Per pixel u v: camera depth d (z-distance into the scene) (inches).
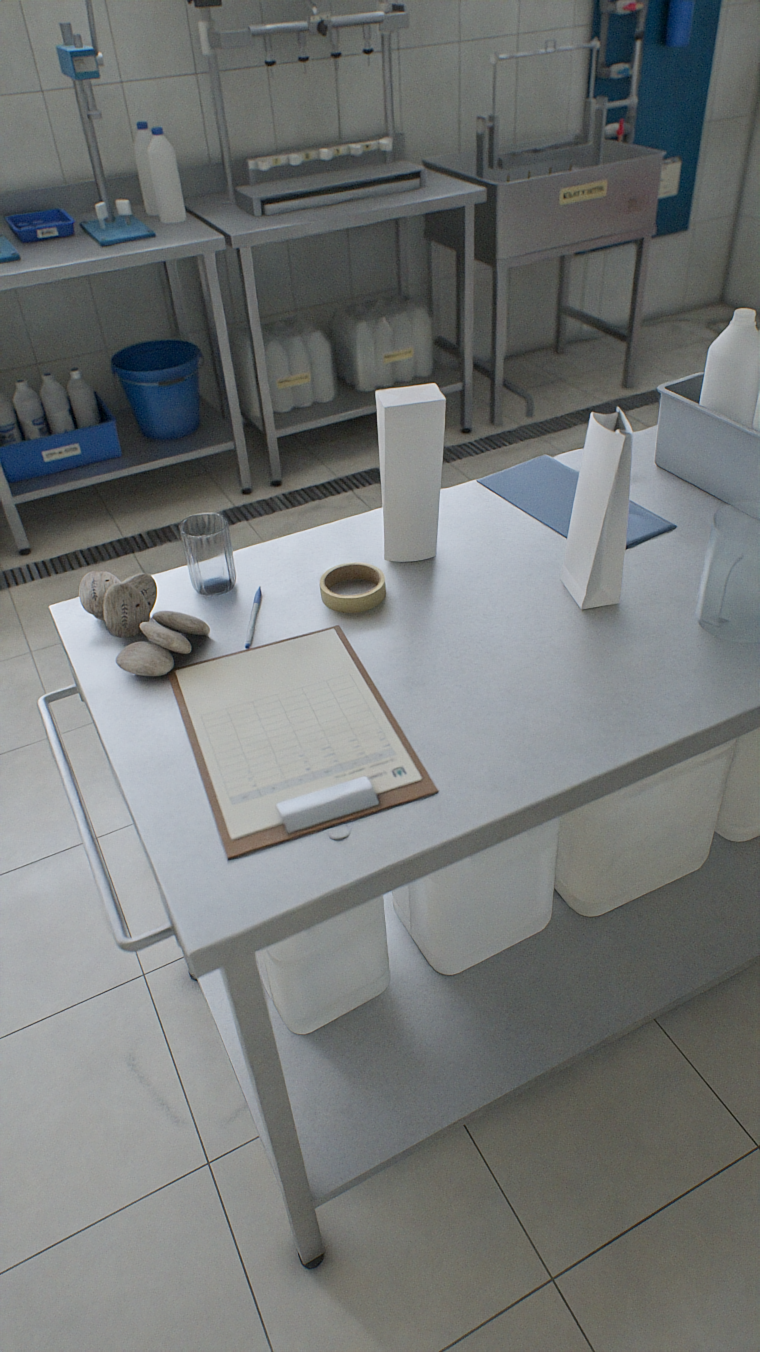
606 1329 52.85
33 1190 60.25
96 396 129.26
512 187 125.09
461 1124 54.82
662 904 65.16
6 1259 57.27
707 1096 62.59
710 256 176.34
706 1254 55.46
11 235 115.90
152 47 118.49
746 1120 61.27
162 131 112.01
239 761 40.78
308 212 117.80
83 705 97.74
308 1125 54.53
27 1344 53.84
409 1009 59.91
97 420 127.38
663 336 171.29
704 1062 64.39
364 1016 59.69
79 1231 58.22
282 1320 53.97
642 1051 65.21
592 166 141.33
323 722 42.48
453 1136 61.37
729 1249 55.61
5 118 115.57
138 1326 54.17
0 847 83.00
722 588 49.37
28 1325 54.55
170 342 130.37
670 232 168.40
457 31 134.06
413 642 47.12
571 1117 61.94
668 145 158.69
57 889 78.99
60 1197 59.82
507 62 139.61
